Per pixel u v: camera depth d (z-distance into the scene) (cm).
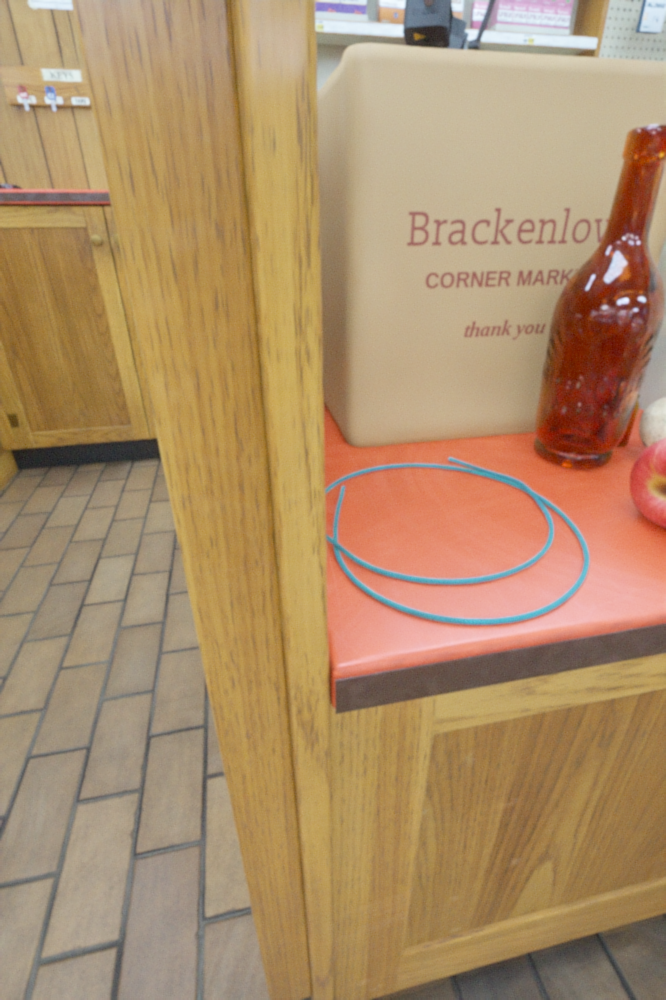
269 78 12.7
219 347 18.0
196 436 19.4
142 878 70.4
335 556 32.0
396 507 37.5
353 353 43.0
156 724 92.1
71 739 89.5
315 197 14.2
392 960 47.8
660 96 38.1
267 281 15.0
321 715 25.3
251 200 14.2
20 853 73.3
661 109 38.5
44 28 151.5
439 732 31.3
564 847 44.8
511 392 47.9
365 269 39.6
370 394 44.8
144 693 98.2
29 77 154.8
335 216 43.5
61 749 87.8
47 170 167.9
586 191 40.4
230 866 71.7
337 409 50.7
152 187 15.3
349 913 41.0
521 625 26.4
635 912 55.8
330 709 27.9
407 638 25.6
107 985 60.5
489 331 44.5
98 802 79.7
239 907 67.3
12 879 70.4
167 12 13.5
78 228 151.8
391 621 26.7
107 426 182.3
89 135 165.7
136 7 13.3
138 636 111.9
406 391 45.7
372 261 39.4
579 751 37.0
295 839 35.1
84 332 165.8
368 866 37.7
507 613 27.2
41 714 94.2
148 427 193.9
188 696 97.6
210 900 68.1
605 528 34.7
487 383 47.0
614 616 27.0
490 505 37.7
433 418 47.4
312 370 16.6
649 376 55.9
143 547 142.9
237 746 28.9
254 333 18.0
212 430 19.4
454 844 40.1
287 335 15.8
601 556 31.8
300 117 13.2
